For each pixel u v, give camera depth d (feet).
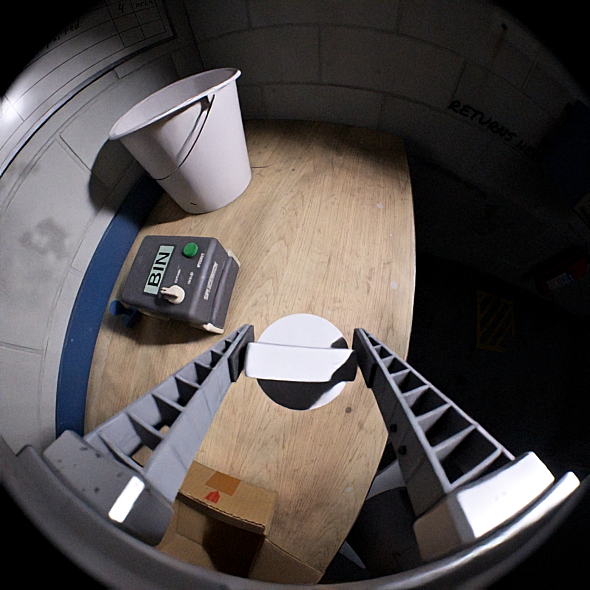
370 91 1.361
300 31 0.873
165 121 0.647
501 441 2.649
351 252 1.254
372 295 1.159
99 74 0.424
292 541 0.671
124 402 1.004
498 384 3.183
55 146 0.471
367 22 0.663
